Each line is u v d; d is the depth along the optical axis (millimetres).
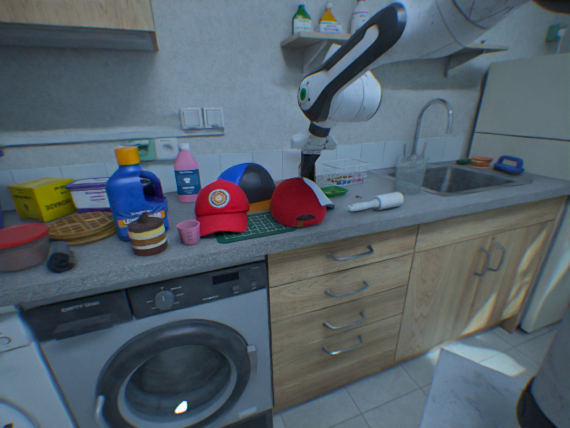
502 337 1607
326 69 509
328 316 1030
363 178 1393
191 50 1088
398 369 1427
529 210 1244
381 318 1145
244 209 871
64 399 797
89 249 753
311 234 822
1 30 705
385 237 989
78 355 745
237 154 1279
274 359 1010
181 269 717
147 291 743
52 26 708
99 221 833
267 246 783
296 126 1345
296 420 1207
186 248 749
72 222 833
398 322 1197
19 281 620
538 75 1361
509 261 1337
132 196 753
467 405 510
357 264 988
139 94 1079
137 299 742
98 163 1105
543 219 1311
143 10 749
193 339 805
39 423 776
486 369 578
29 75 951
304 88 555
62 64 971
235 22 1106
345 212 971
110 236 826
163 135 1144
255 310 902
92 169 1101
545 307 1531
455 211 1011
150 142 1110
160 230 720
